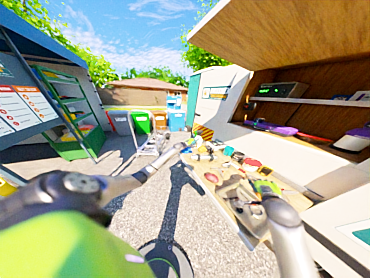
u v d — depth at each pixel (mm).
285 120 867
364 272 415
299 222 237
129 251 145
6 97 743
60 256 71
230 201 506
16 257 69
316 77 680
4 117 708
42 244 75
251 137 790
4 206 131
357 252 424
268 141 689
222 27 376
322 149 535
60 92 2295
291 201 527
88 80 2317
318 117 706
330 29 310
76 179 185
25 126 826
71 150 1687
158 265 695
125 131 2909
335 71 614
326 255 509
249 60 577
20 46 1714
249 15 312
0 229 104
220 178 649
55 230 84
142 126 2988
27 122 848
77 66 2159
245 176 678
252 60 572
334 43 359
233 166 771
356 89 567
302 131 789
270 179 665
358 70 552
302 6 262
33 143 2264
